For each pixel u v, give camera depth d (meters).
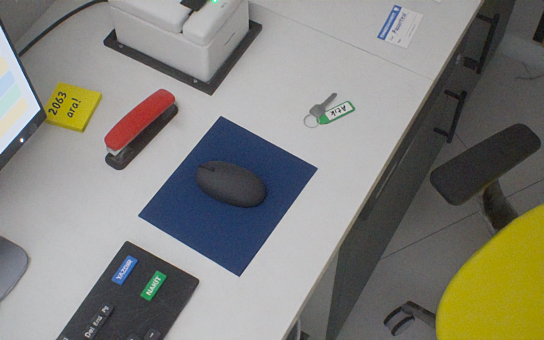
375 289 2.015
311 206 1.285
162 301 1.186
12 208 1.281
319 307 1.712
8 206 1.283
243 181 1.263
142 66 1.430
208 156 1.330
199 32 1.313
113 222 1.269
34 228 1.262
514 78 2.362
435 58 1.443
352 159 1.332
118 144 1.276
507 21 2.241
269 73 1.424
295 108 1.385
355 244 1.501
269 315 1.190
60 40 1.460
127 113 1.310
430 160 2.014
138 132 1.298
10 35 1.437
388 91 1.405
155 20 1.338
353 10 1.502
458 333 1.408
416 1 1.514
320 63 1.436
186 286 1.199
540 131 2.265
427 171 2.060
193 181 1.305
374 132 1.360
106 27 1.477
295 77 1.419
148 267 1.211
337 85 1.411
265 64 1.434
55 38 1.463
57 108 1.367
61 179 1.309
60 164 1.324
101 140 1.349
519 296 1.433
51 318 1.186
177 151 1.338
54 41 1.459
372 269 1.906
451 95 1.689
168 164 1.325
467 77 1.959
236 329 1.178
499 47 2.396
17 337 1.170
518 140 1.395
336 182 1.309
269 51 1.450
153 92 1.401
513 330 1.407
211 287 1.213
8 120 1.161
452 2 1.513
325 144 1.347
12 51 1.117
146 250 1.244
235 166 1.281
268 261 1.235
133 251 1.222
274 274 1.224
